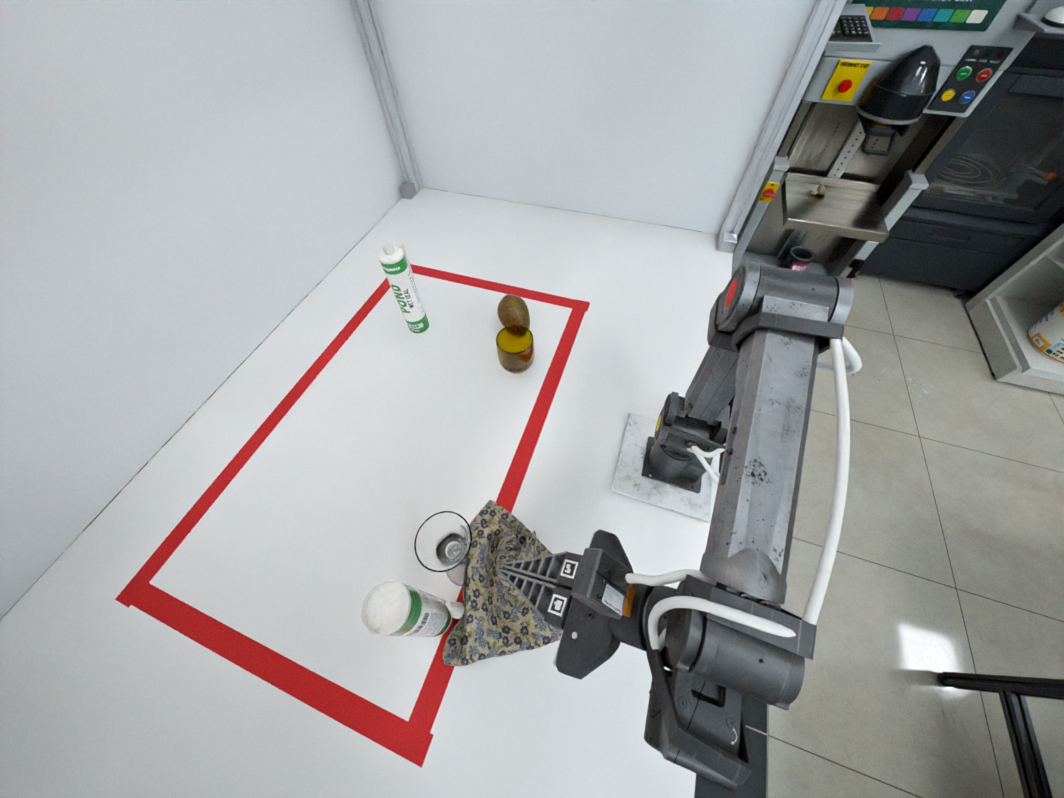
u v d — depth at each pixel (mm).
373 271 1035
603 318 900
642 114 905
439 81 998
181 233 686
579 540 617
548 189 1137
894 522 1386
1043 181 1623
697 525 623
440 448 722
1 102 463
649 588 359
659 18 762
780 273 317
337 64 899
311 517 655
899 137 1537
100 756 483
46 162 511
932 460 1515
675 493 646
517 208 1186
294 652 543
